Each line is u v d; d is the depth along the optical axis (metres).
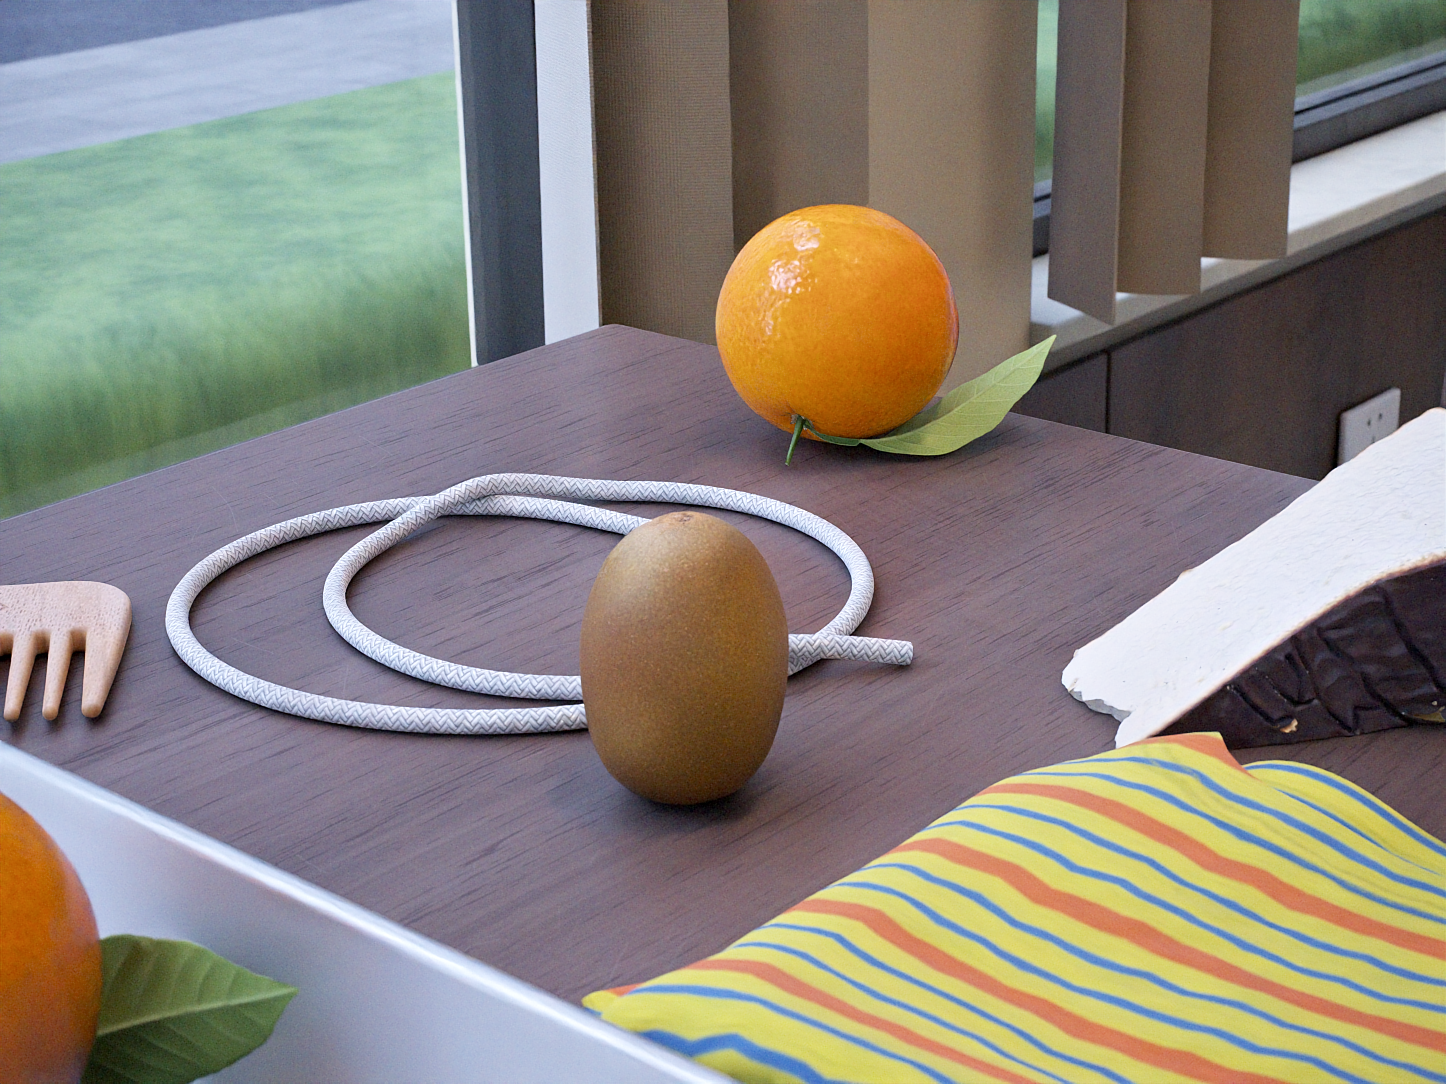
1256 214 1.666
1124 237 1.597
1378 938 0.531
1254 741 0.637
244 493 0.828
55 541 0.790
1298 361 1.924
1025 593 0.734
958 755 0.636
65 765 0.641
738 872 0.582
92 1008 0.452
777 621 0.597
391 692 0.679
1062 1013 0.491
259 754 0.645
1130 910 0.529
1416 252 2.035
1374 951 0.526
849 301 0.814
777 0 1.293
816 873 0.581
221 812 0.615
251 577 0.758
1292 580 0.651
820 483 0.825
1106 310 1.543
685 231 1.247
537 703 0.670
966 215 1.574
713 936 0.555
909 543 0.774
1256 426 1.896
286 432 0.885
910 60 1.497
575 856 0.591
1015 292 1.633
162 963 0.474
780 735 0.649
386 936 0.446
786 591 0.740
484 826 0.606
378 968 0.449
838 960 0.492
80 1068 0.453
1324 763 0.628
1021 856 0.544
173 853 0.483
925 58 1.508
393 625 0.722
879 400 0.827
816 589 0.741
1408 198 1.986
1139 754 0.591
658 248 1.254
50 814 0.509
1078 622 0.714
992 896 0.529
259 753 0.645
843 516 0.797
